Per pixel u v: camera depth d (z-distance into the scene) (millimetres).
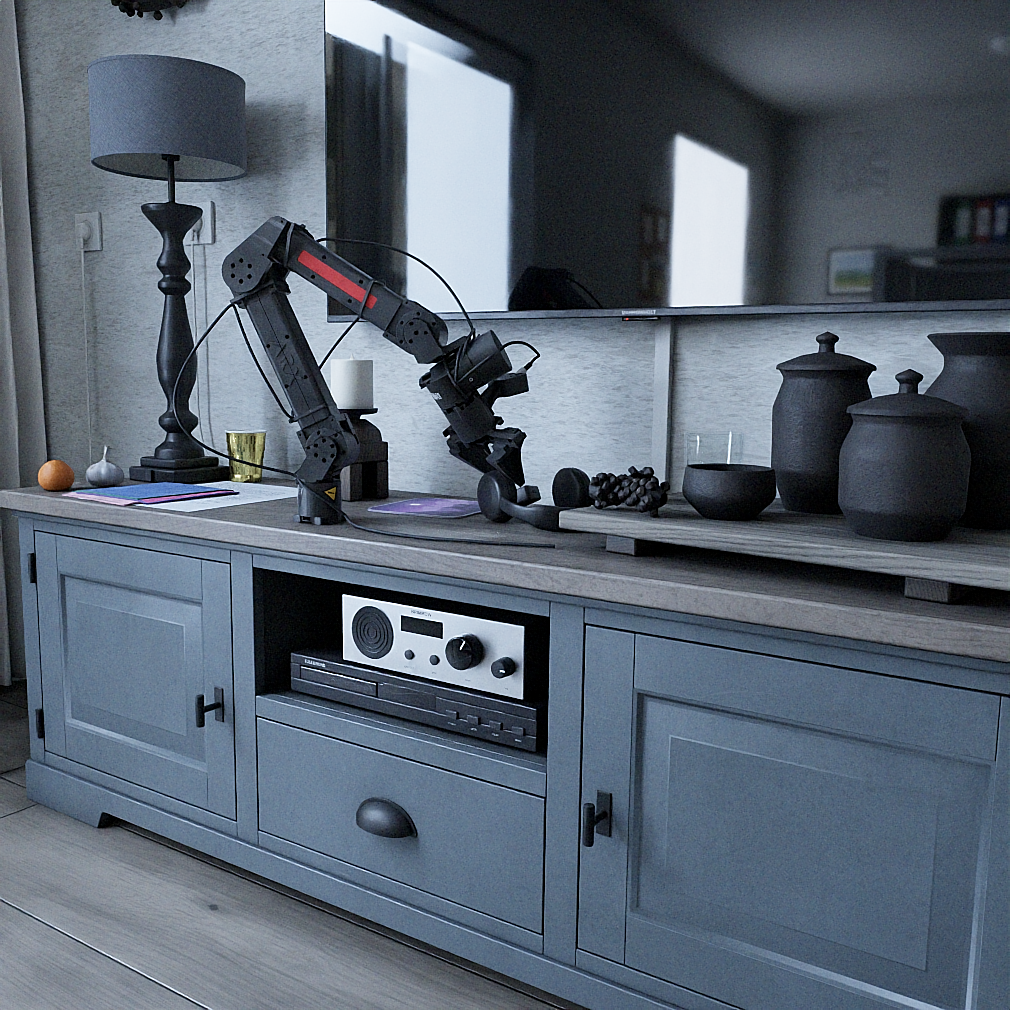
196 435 2127
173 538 1495
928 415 1003
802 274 1336
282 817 1440
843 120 1287
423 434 1793
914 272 1259
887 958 981
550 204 1533
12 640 2409
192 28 2006
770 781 1028
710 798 1068
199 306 2080
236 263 1342
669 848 1101
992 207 1204
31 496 1664
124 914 1424
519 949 1222
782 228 1344
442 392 1345
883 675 956
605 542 1276
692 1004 1104
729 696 1042
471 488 1748
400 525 1391
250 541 1384
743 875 1056
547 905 1198
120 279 2211
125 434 2258
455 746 1260
